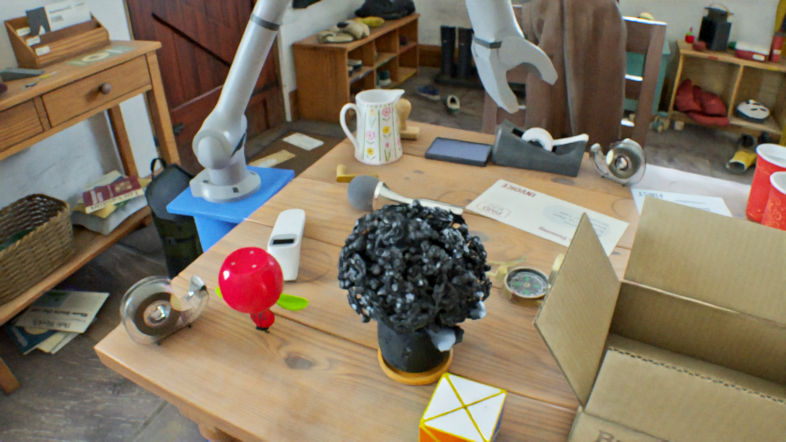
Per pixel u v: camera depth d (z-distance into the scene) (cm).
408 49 362.3
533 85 112.3
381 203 72.5
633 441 34.7
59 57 141.9
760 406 26.4
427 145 93.9
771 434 27.4
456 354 51.3
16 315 156.0
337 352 51.7
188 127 227.1
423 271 41.0
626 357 29.7
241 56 73.6
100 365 139.5
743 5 277.1
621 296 49.8
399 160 88.8
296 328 54.6
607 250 65.7
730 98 280.3
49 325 148.2
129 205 168.4
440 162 88.0
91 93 137.6
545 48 106.7
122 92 148.1
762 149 70.0
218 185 84.0
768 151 70.3
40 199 160.4
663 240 47.1
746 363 45.7
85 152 174.7
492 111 124.2
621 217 72.7
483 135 97.7
